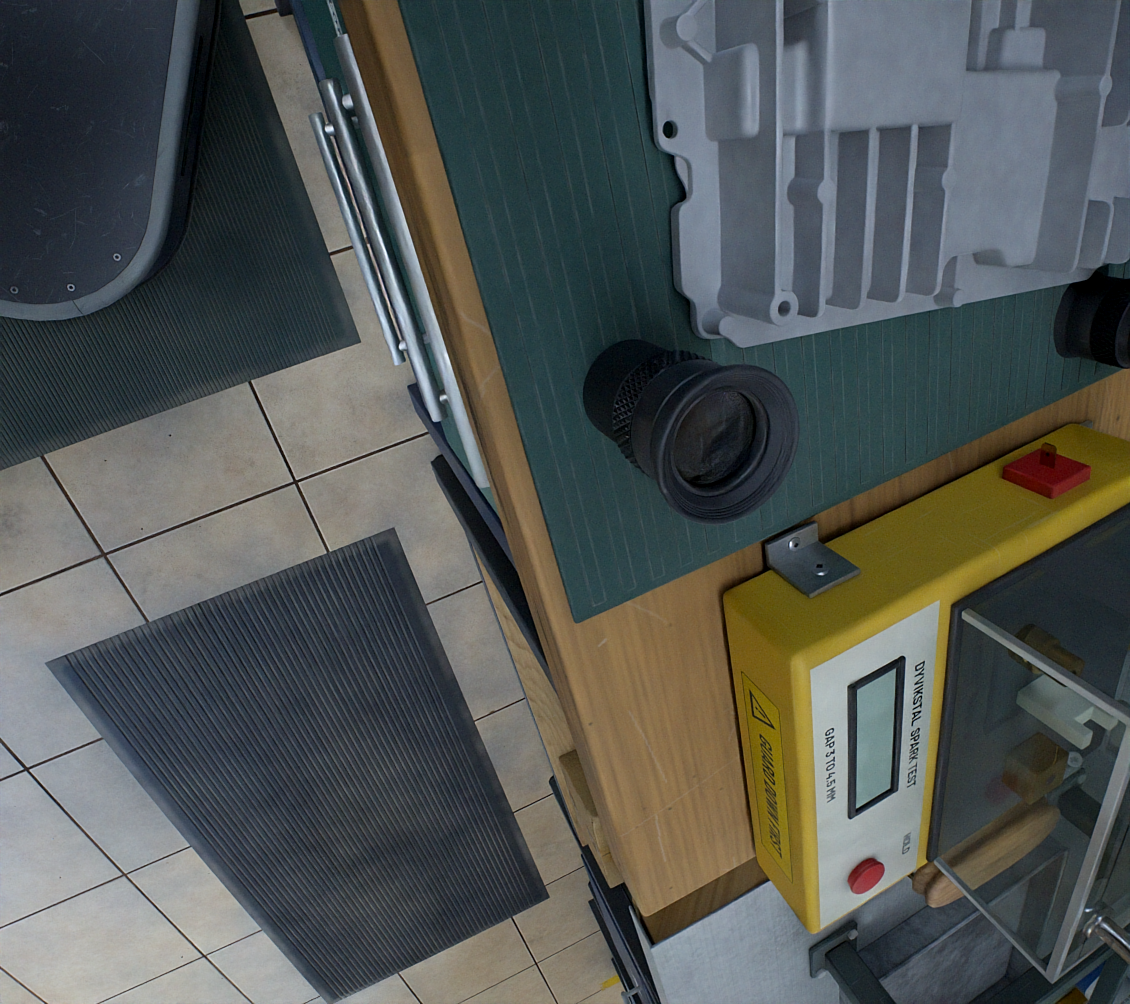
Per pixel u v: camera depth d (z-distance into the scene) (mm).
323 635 1162
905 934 488
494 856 1535
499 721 1385
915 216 203
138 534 989
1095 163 217
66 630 1001
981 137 202
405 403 1066
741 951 417
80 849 1148
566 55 172
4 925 1150
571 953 1808
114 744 1096
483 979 1713
